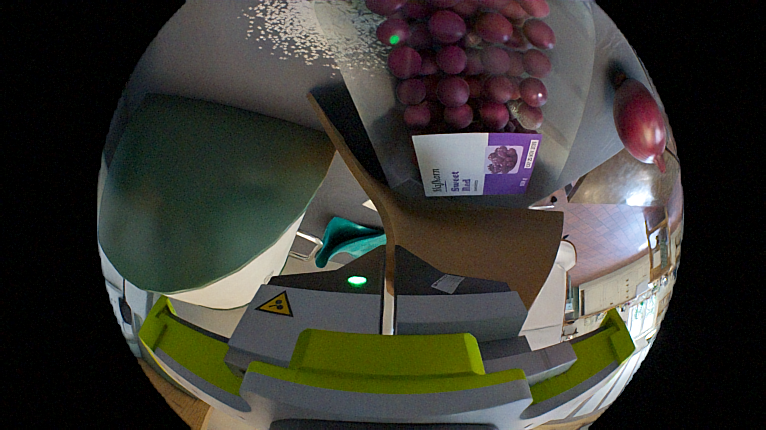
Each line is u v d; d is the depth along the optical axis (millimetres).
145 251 115
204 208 154
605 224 2188
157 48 88
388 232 130
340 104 197
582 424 908
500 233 185
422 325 64
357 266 99
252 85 174
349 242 388
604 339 55
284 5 111
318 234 456
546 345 1378
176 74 139
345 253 538
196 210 151
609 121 154
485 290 79
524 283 131
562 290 1466
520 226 194
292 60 156
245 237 164
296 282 80
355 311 67
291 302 68
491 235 183
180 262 132
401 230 163
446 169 160
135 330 223
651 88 75
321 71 167
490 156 143
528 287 128
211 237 151
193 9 75
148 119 139
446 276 89
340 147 149
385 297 669
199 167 161
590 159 207
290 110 203
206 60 138
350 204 346
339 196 330
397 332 65
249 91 180
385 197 187
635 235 2367
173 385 215
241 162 180
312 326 60
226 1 89
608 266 3721
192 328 64
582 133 180
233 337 51
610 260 3371
